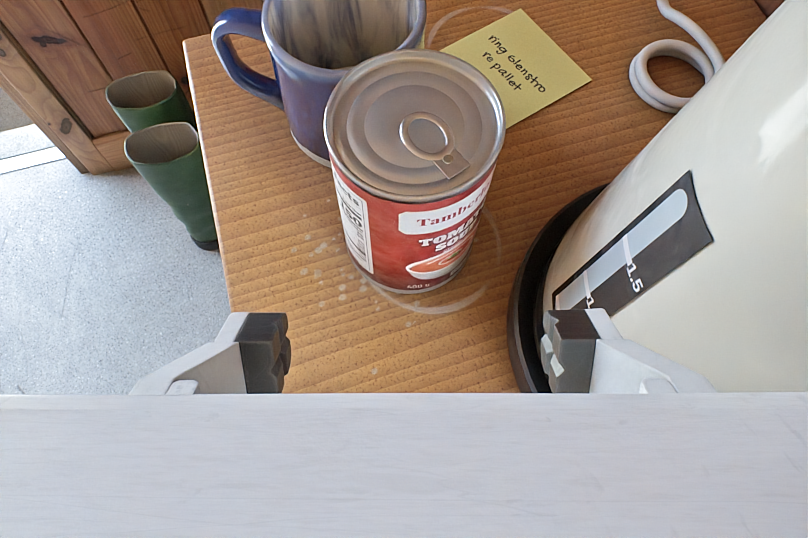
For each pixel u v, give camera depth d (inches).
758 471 3.38
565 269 10.19
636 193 7.95
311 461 3.58
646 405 3.95
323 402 4.10
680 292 6.95
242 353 5.59
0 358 48.71
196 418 3.98
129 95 43.61
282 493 3.36
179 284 51.09
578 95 14.84
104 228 53.47
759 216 5.60
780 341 5.96
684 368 4.83
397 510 3.23
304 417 3.95
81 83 46.08
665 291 7.21
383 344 12.32
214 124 14.70
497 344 12.28
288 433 3.81
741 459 3.47
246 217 13.62
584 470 3.44
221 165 14.21
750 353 6.38
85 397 4.29
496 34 15.65
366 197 9.22
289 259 13.16
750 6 15.95
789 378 6.18
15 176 55.94
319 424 3.88
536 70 15.13
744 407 3.88
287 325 6.20
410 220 9.47
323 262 13.12
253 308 12.71
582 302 9.27
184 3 42.14
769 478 3.33
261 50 15.65
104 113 49.65
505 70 15.16
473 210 10.10
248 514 3.24
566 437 3.69
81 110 48.62
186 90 49.85
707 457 3.50
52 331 49.58
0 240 53.19
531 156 14.14
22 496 3.40
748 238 5.79
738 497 3.22
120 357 48.56
